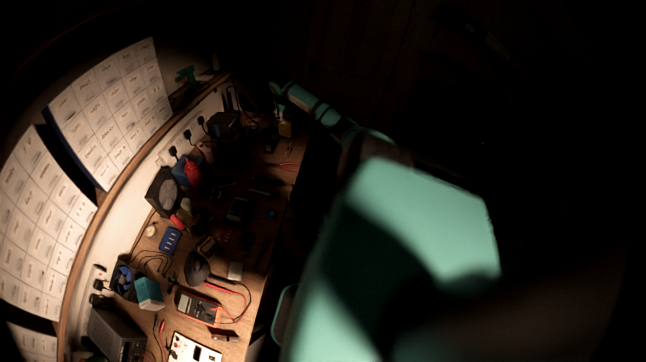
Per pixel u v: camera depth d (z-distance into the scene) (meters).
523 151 1.191
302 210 1.736
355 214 0.123
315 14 0.941
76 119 0.145
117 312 0.372
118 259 0.427
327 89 1.476
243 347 0.436
